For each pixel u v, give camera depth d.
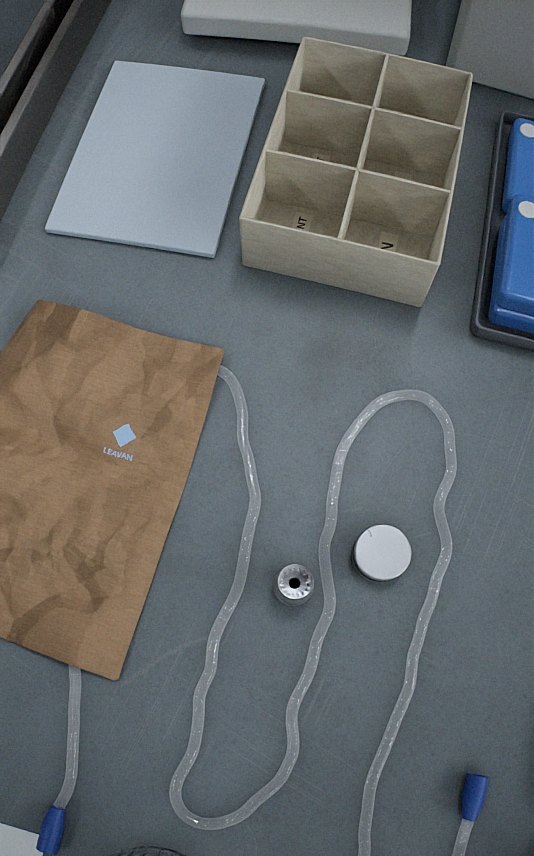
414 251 0.627
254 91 0.680
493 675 0.522
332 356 0.601
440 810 0.492
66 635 0.518
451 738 0.509
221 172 0.649
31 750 0.507
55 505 0.557
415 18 0.725
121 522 0.548
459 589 0.543
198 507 0.563
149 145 0.660
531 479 0.568
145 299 0.618
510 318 0.585
